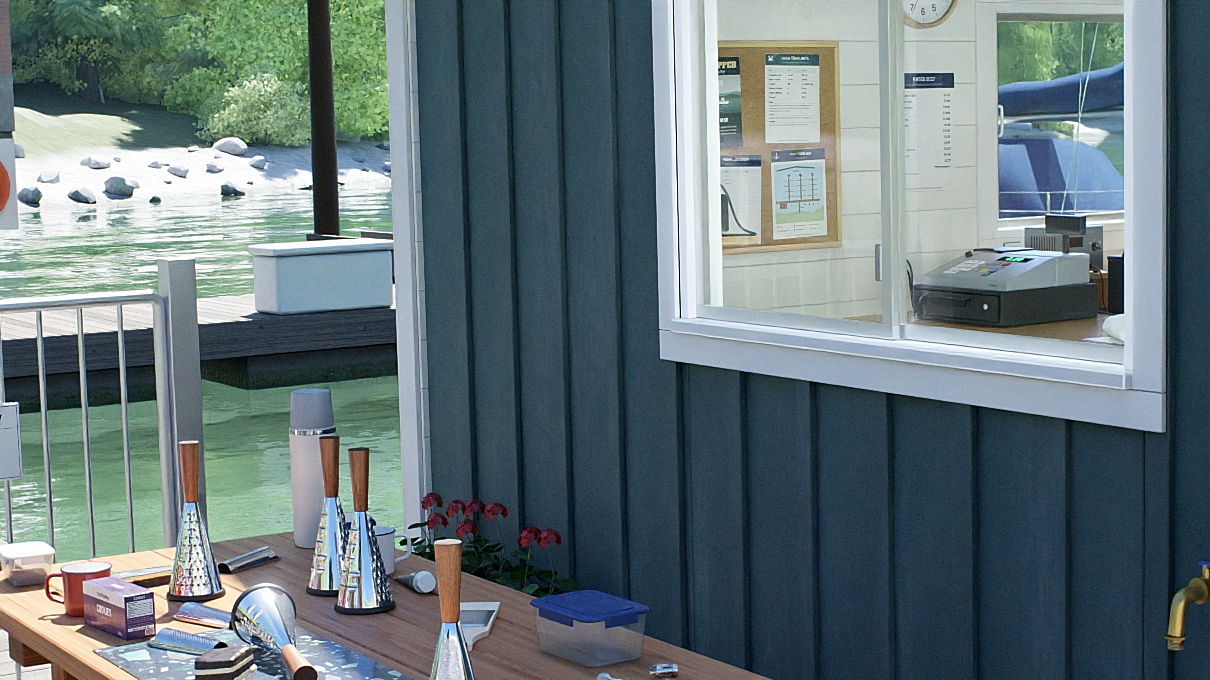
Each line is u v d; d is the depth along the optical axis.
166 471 5.607
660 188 4.804
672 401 4.858
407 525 6.031
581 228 5.169
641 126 4.908
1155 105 3.529
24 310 5.363
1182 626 3.213
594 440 5.197
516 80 5.376
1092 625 3.798
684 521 4.885
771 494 4.594
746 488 4.663
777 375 4.487
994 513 3.996
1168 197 3.540
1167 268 3.554
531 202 5.362
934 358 4.032
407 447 5.990
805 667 4.509
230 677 3.052
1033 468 3.896
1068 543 3.822
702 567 4.843
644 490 5.024
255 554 3.974
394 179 5.923
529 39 5.305
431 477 5.959
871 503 4.306
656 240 4.894
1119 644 3.745
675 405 4.849
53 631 3.486
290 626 3.233
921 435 4.157
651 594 5.035
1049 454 3.831
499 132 5.433
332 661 3.242
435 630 3.434
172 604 3.666
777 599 4.607
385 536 3.850
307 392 4.105
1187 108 3.512
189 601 3.678
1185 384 3.566
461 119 5.612
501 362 5.561
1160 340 3.563
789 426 4.520
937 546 4.143
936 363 4.029
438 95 5.737
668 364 4.860
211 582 3.699
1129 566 3.710
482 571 5.424
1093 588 3.789
